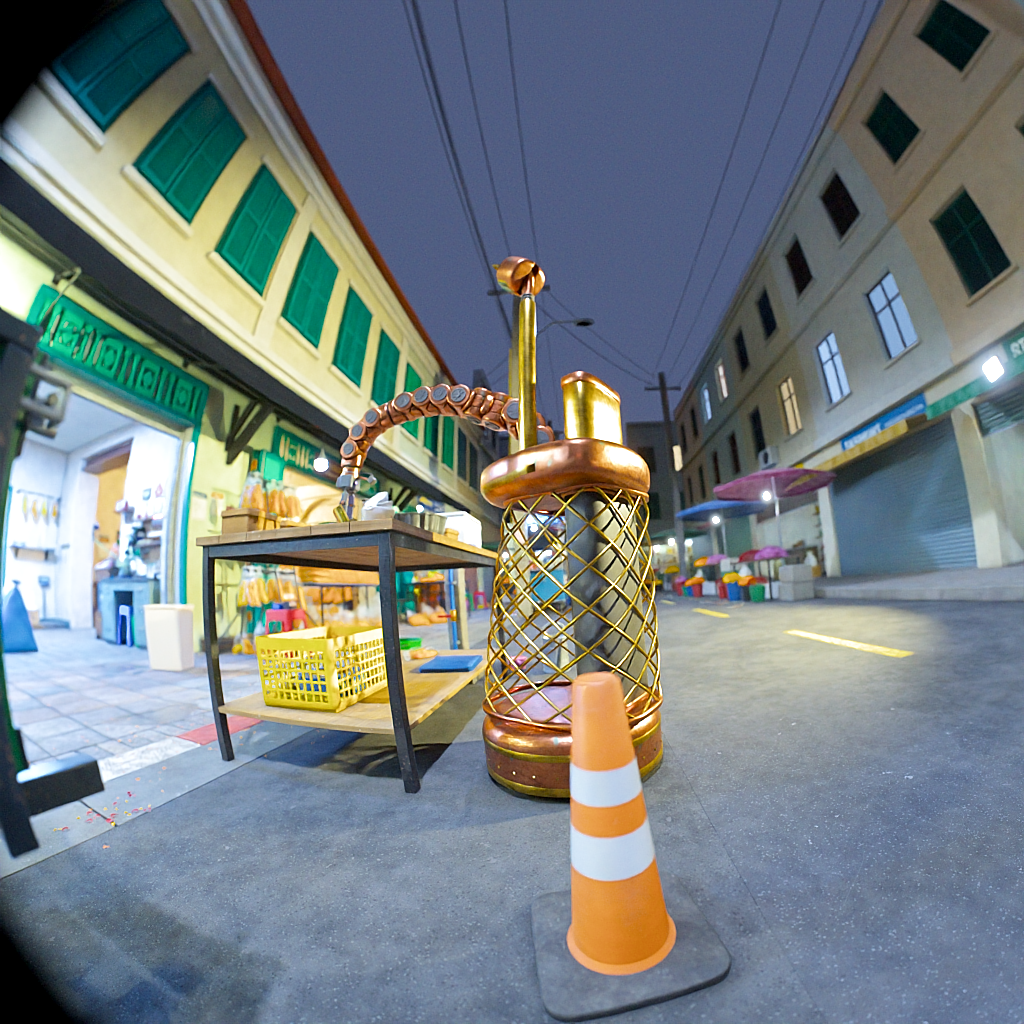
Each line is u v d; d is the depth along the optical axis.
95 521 3.538
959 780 0.616
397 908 0.452
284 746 1.060
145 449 3.051
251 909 0.330
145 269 1.612
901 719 1.038
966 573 4.042
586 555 1.015
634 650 1.093
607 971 0.344
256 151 2.474
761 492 8.244
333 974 0.270
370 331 6.577
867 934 0.329
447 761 1.126
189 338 1.603
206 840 0.450
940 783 0.636
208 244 2.342
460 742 1.299
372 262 5.921
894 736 0.941
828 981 0.271
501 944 0.406
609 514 1.071
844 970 0.281
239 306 3.095
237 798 0.656
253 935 0.278
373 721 0.962
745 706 1.496
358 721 0.948
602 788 0.417
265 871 0.439
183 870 0.333
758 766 0.972
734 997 0.286
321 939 0.330
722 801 0.822
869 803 0.664
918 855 0.451
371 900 0.457
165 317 1.354
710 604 6.704
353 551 1.400
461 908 0.481
